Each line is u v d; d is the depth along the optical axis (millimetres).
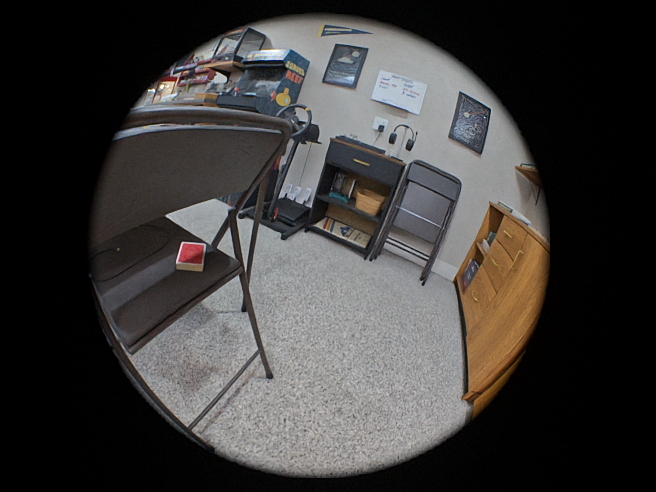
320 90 1797
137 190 217
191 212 1647
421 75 1403
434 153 1631
